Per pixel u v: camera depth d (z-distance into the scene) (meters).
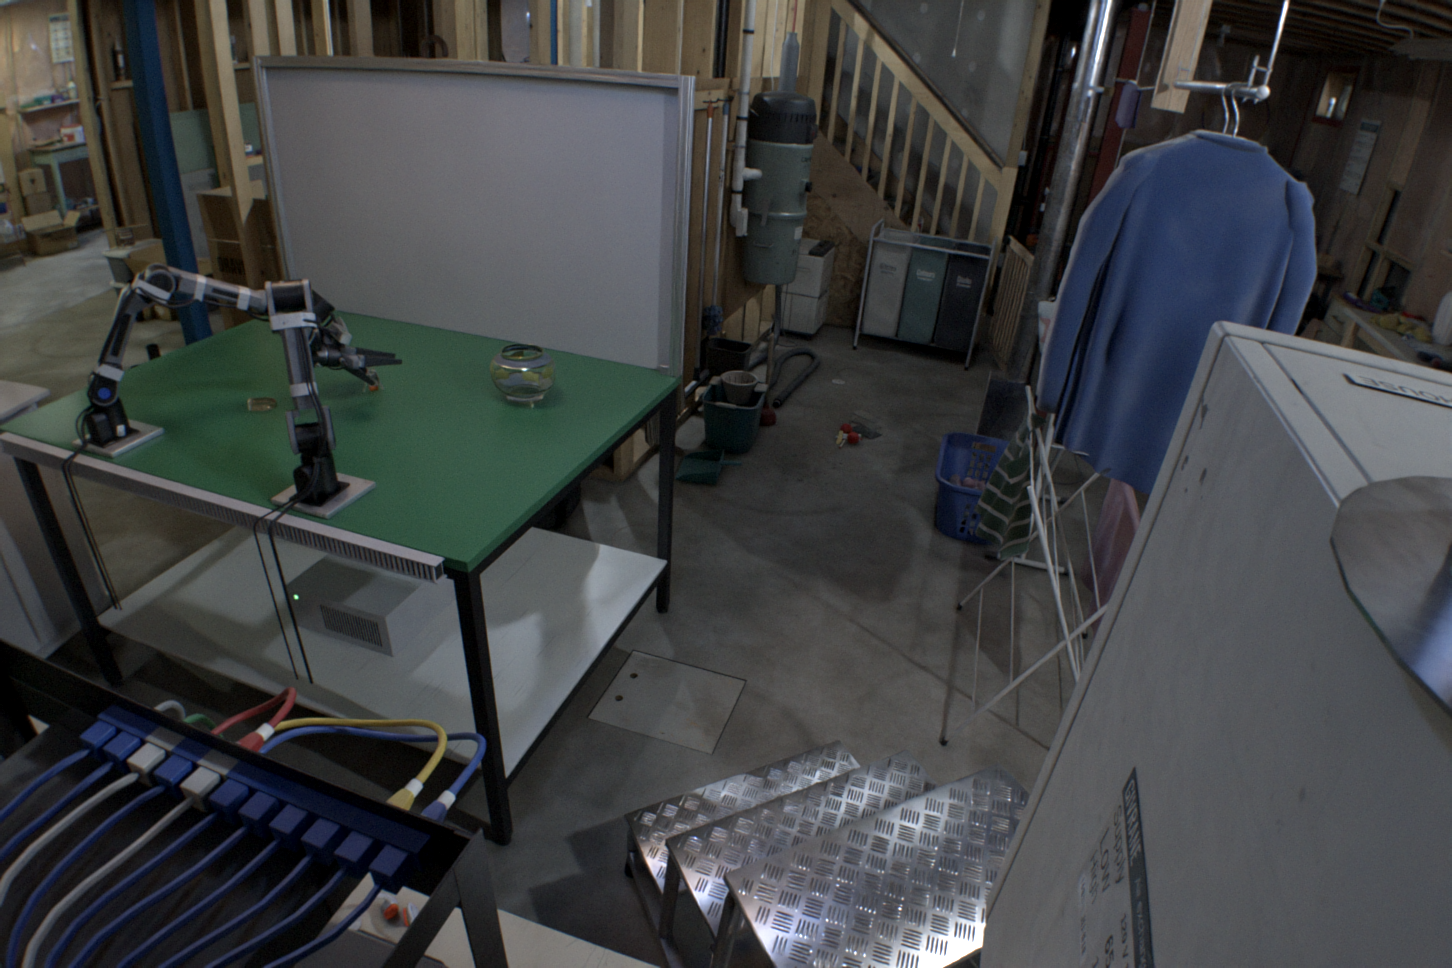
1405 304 4.779
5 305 5.126
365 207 2.437
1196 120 8.329
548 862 1.972
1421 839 0.138
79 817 0.454
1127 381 1.697
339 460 1.800
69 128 6.345
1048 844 0.444
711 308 4.055
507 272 2.408
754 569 3.125
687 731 2.385
